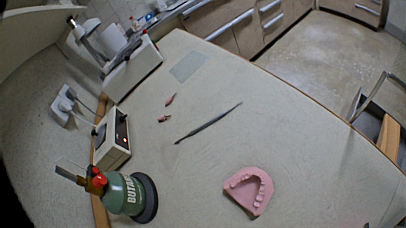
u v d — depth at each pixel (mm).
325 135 170
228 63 373
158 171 233
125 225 147
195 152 240
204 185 192
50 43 211
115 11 888
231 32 1122
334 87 948
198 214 159
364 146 120
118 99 463
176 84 400
